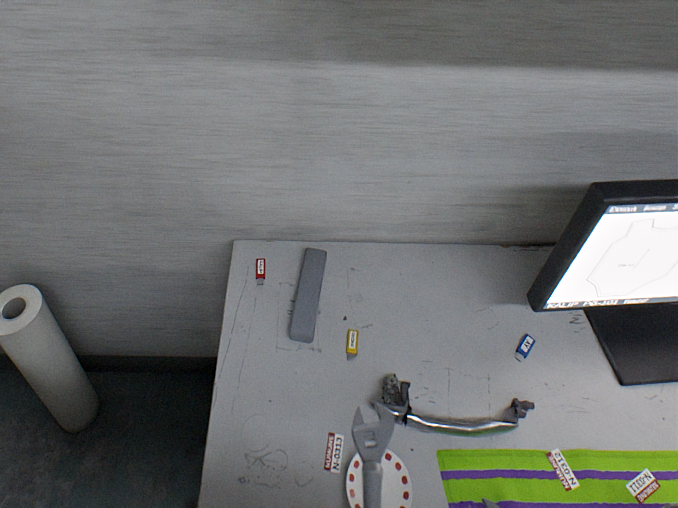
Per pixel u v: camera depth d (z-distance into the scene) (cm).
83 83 84.6
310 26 77.7
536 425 85.0
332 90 85.6
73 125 90.5
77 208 105.2
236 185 100.8
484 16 76.7
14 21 77.1
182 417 146.4
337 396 87.3
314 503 76.0
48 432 142.3
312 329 93.1
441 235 111.4
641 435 84.5
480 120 90.0
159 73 83.3
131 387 151.9
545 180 100.1
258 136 92.3
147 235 111.1
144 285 124.0
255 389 87.7
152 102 87.2
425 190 101.9
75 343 143.1
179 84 84.7
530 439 83.4
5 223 108.4
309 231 110.4
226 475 78.2
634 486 78.9
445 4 75.4
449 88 85.4
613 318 98.4
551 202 104.4
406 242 113.0
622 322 97.9
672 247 78.2
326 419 84.6
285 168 97.7
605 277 82.4
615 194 70.4
